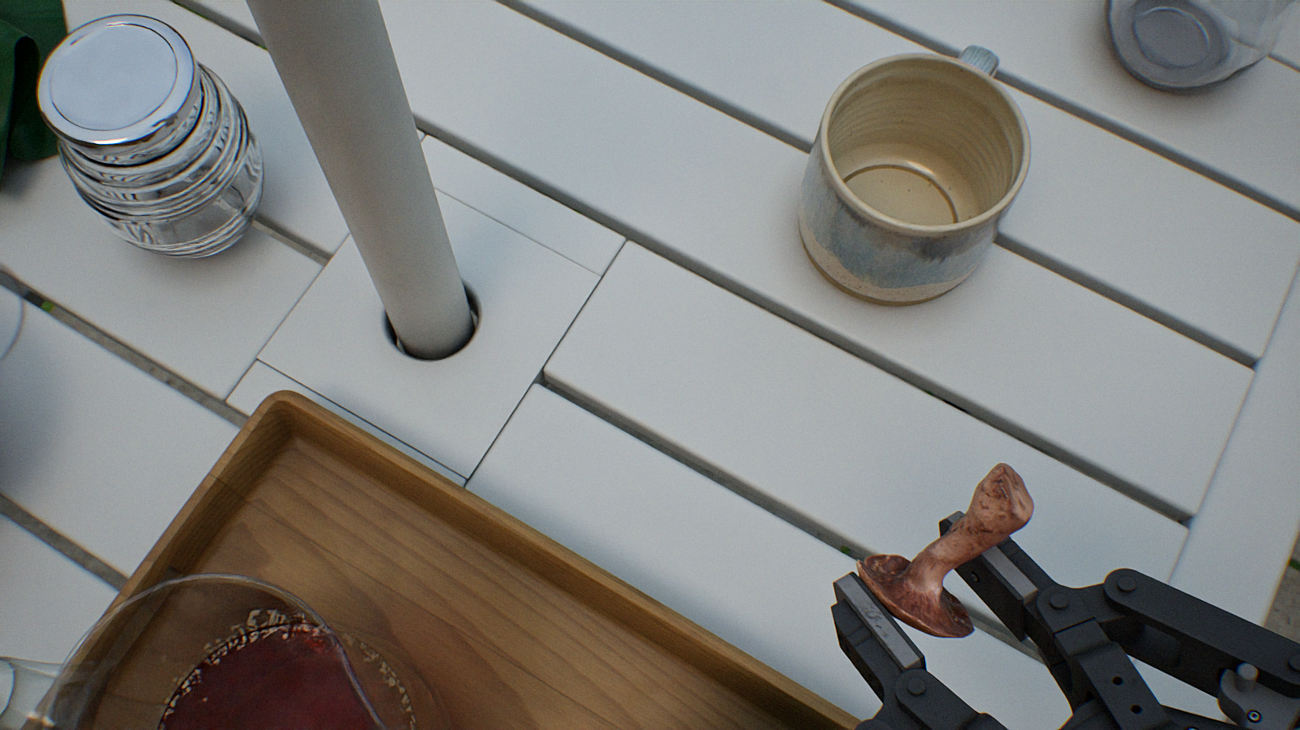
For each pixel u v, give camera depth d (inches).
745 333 23.36
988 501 13.83
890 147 24.31
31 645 21.26
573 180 24.65
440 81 25.56
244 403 22.91
